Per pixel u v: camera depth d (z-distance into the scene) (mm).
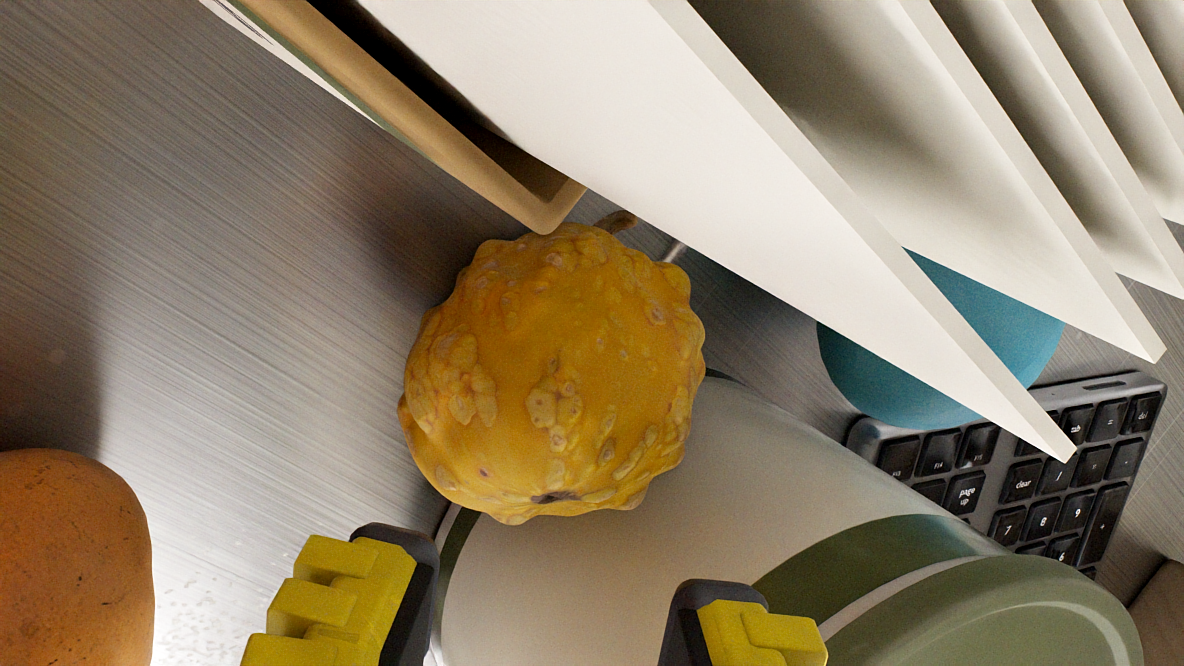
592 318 229
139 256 246
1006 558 231
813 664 159
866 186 82
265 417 274
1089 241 65
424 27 96
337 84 133
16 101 223
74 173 233
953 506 391
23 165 228
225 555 283
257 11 121
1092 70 65
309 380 275
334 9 133
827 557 237
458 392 228
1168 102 64
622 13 51
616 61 59
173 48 233
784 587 233
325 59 114
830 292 76
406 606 162
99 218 239
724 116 54
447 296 284
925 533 244
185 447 267
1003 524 408
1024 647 235
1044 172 61
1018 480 402
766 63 73
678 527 256
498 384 224
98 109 231
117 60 229
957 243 79
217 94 240
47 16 220
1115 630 246
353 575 165
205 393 264
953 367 70
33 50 221
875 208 85
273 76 244
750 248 82
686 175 74
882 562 234
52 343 244
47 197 233
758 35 69
